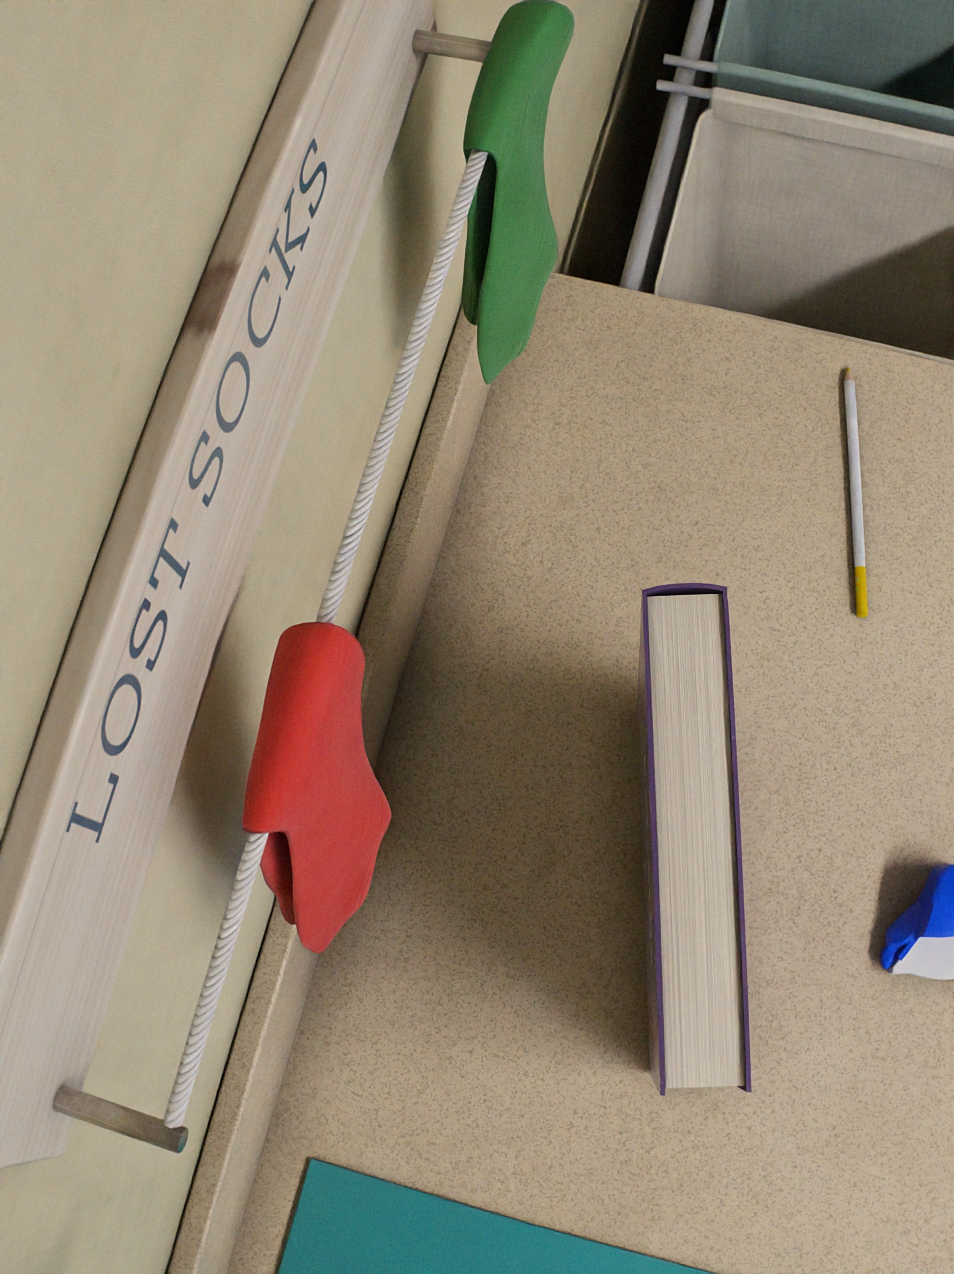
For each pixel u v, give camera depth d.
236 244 0.579
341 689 0.644
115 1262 0.778
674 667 0.755
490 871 1.028
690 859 0.730
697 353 1.114
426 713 1.059
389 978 1.014
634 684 1.053
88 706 0.539
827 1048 0.980
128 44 0.463
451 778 1.046
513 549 1.085
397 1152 0.984
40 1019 0.560
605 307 1.129
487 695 1.059
